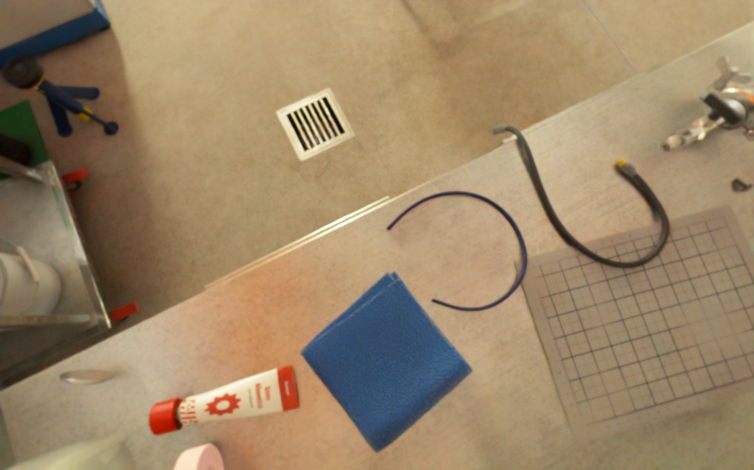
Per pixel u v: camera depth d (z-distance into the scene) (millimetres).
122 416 437
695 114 514
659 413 432
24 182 1298
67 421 436
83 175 1385
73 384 403
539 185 486
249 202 1426
